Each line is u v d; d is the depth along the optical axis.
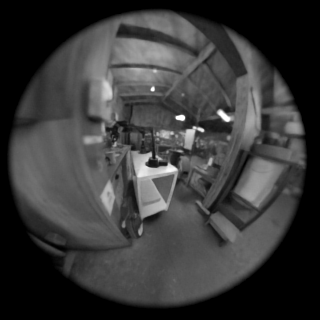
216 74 0.976
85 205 0.163
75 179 0.130
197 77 1.319
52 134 0.078
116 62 0.796
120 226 0.308
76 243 0.214
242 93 0.337
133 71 1.169
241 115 0.409
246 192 0.450
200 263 0.293
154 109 3.874
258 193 0.344
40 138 0.065
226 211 0.616
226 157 0.610
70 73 0.052
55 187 0.108
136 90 2.048
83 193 0.150
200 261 0.310
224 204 0.683
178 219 0.809
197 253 0.385
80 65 0.053
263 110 0.832
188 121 4.286
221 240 0.446
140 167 0.670
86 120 0.120
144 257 0.373
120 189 0.704
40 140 0.066
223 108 1.956
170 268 0.290
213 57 0.640
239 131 0.457
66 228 0.156
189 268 0.272
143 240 0.531
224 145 3.627
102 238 0.266
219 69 0.821
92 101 0.110
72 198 0.139
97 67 0.091
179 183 1.722
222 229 0.447
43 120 0.061
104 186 0.222
